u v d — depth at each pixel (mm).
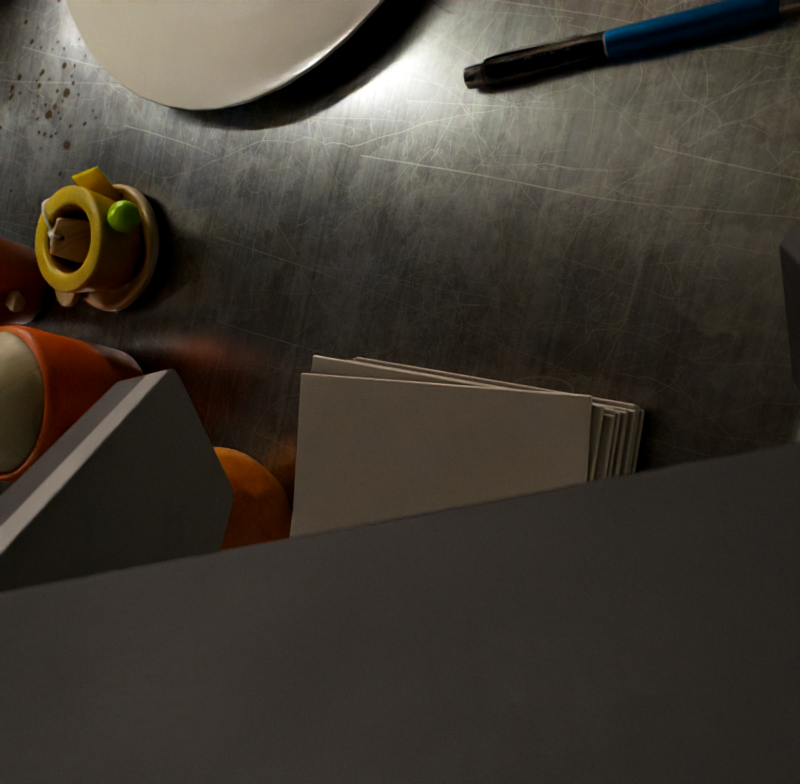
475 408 307
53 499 79
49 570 77
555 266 341
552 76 343
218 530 110
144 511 94
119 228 428
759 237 302
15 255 489
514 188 351
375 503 329
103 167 485
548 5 345
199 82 427
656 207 321
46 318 510
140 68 449
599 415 286
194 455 108
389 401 327
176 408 106
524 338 348
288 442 412
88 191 436
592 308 333
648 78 323
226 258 435
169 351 455
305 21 396
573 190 338
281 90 417
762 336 301
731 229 307
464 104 364
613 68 330
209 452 112
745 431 303
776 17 295
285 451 413
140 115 470
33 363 402
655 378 320
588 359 334
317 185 405
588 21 336
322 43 385
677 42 313
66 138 503
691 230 314
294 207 412
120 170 478
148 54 449
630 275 326
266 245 421
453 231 366
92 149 490
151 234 448
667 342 318
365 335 389
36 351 404
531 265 347
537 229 346
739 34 306
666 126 319
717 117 310
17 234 526
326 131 403
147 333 464
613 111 330
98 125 488
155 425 100
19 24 528
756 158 302
